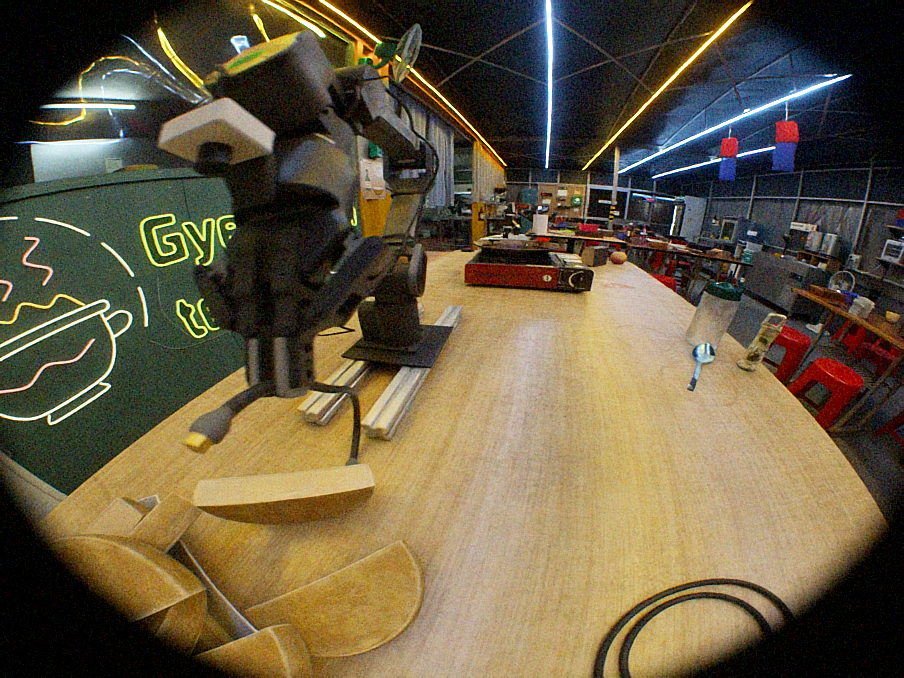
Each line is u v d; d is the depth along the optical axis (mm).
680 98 1682
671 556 128
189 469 201
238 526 154
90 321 428
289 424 292
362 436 283
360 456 256
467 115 3084
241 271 120
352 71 128
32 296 256
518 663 63
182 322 738
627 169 5664
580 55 1357
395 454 261
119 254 482
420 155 376
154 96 806
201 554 116
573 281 739
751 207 3217
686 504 173
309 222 130
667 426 277
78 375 390
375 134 250
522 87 2183
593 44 944
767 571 79
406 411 321
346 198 138
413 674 55
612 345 476
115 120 828
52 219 261
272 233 129
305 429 287
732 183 3621
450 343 492
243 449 244
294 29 659
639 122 2577
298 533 162
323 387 170
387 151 333
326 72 106
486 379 390
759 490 161
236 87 70
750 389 318
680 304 694
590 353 451
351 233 135
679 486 195
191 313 764
